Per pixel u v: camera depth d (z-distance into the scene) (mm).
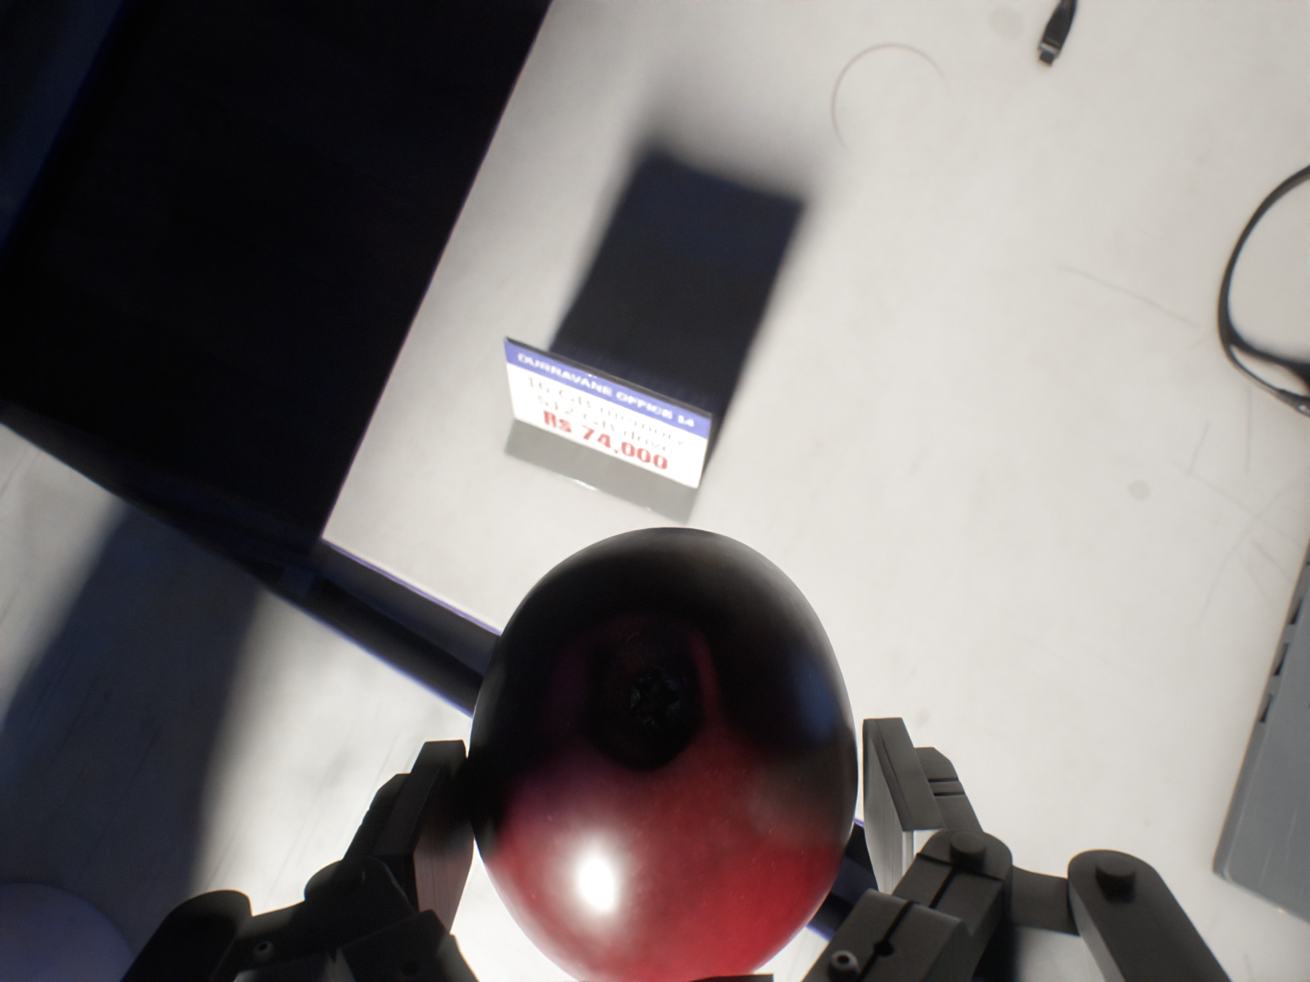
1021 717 510
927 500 526
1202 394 530
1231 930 493
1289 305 536
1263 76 554
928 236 546
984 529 523
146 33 1454
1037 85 557
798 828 172
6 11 1365
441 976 123
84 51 1356
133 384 1381
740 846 167
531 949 529
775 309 543
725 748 165
